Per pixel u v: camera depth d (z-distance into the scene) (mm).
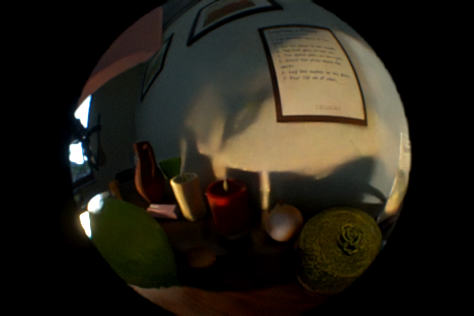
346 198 159
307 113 166
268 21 112
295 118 181
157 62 406
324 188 190
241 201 156
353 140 134
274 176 245
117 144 723
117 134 707
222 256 129
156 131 511
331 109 138
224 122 273
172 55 322
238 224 160
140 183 231
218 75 244
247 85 219
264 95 209
